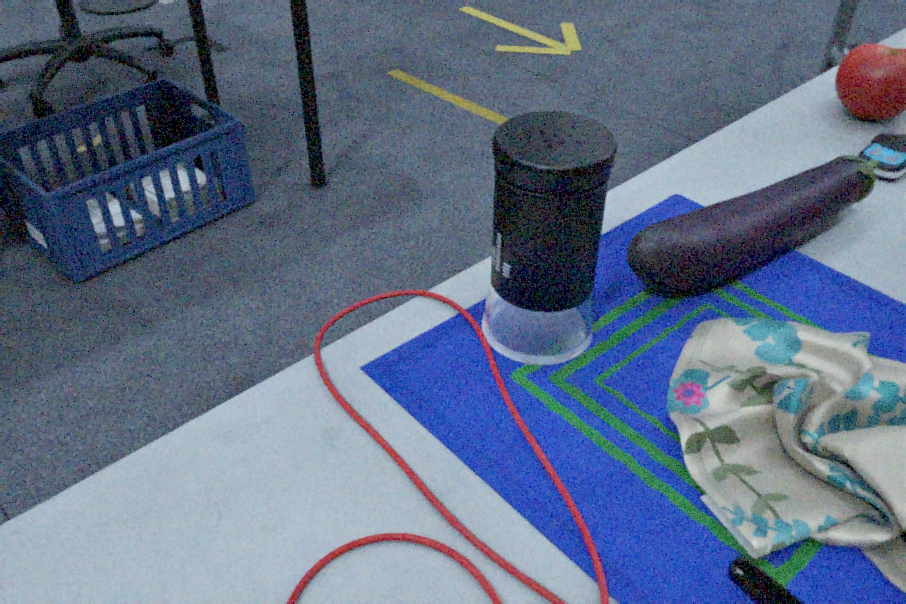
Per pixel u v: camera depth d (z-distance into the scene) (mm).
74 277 1838
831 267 507
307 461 385
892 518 336
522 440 394
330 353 444
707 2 3358
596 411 409
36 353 1676
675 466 382
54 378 1619
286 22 3163
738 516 351
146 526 356
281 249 1969
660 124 2494
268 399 416
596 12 3261
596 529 354
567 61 2873
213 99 2469
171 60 2868
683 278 449
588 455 387
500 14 3240
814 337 428
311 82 2011
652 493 370
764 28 3130
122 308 1791
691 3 3348
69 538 351
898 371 373
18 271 1896
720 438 383
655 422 404
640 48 2968
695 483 374
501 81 2738
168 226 1968
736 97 2646
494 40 3024
